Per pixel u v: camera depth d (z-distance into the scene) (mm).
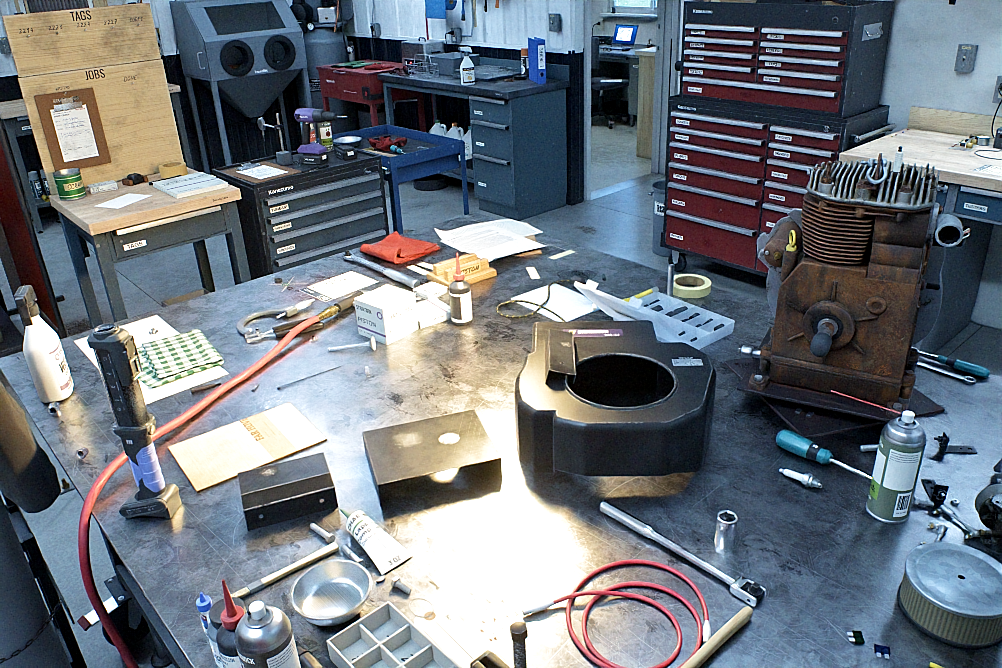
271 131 7347
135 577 1183
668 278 2001
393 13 6701
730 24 3777
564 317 1950
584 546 1209
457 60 5782
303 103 7095
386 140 4087
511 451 1446
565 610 1093
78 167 3275
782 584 1118
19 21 2978
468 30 6057
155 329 1992
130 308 4407
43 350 1624
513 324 1933
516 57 5760
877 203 1311
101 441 1530
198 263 3730
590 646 1026
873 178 1343
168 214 3037
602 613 1085
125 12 3220
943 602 995
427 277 2218
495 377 1699
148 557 1223
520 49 5673
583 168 5792
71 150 3236
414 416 1569
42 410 1648
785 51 3613
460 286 1896
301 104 7129
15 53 3002
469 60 5350
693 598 1102
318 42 6805
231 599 927
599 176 6496
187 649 1054
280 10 6544
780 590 1108
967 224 3307
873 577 1121
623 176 6466
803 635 1033
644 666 1001
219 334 1952
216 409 1624
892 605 1072
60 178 3113
